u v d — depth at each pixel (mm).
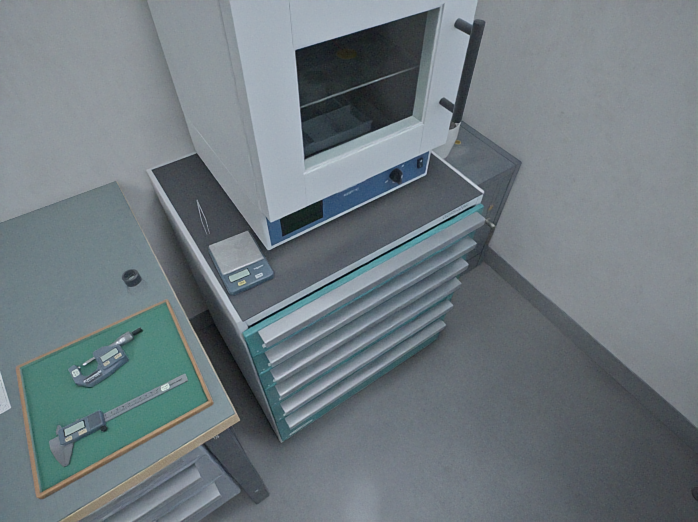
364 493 1456
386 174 1059
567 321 1799
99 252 1008
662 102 1159
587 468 1512
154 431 743
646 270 1409
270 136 731
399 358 1636
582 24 1242
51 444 731
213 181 1162
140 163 1195
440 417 1618
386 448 1547
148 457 730
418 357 1769
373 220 1077
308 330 1042
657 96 1162
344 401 1652
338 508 1427
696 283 1293
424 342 1685
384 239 1038
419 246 1084
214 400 792
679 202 1233
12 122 958
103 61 982
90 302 921
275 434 1573
